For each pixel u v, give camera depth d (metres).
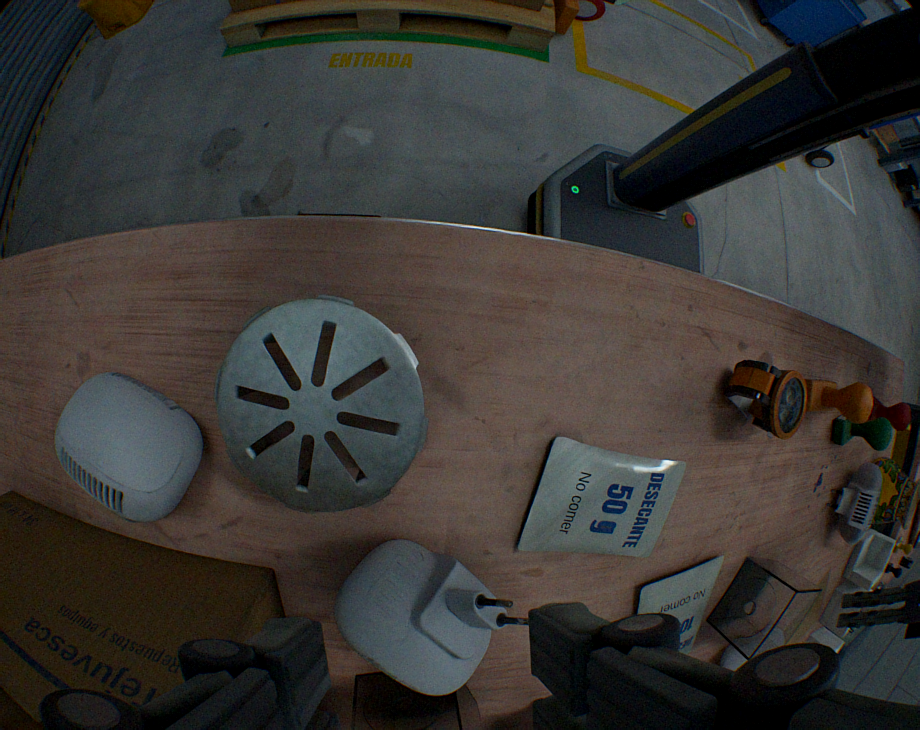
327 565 0.209
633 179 0.720
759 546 0.260
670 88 1.075
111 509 0.127
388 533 0.211
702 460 0.234
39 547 0.121
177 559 0.183
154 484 0.139
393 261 0.195
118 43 0.693
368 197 1.009
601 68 1.036
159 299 0.178
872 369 0.271
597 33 1.013
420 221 0.198
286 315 0.164
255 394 0.193
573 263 0.207
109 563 0.149
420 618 0.159
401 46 0.947
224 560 0.199
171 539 0.194
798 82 0.225
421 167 1.017
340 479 0.175
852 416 0.187
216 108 0.889
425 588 0.178
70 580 0.114
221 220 0.183
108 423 0.135
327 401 0.171
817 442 0.258
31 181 0.728
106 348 0.175
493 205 1.055
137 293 0.175
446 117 1.004
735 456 0.239
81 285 0.166
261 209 0.970
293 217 0.189
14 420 0.160
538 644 0.070
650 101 1.072
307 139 0.959
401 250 0.195
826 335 0.246
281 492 0.172
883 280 1.416
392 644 0.153
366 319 0.169
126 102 0.798
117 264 0.170
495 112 1.019
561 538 0.213
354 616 0.154
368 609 0.158
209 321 0.185
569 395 0.215
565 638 0.057
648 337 0.218
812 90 0.212
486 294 0.203
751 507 0.250
